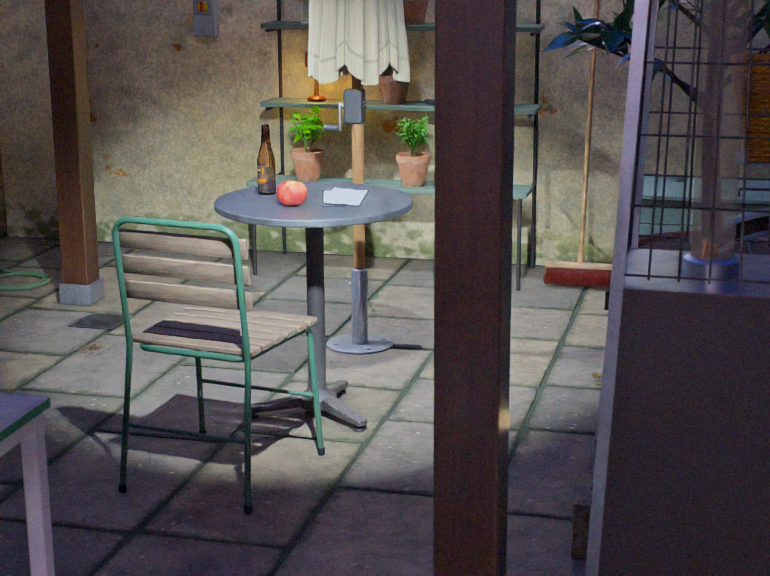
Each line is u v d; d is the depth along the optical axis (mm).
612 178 6484
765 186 6019
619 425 2954
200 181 6999
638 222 3214
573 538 3605
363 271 5344
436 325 2450
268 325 4103
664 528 2975
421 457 4297
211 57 6824
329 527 3806
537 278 6434
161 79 6918
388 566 3575
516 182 6602
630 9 3450
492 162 2354
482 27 2302
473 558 2543
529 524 3818
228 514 3893
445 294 2432
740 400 2879
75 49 5761
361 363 5212
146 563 3598
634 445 2954
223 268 3780
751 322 2842
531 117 6508
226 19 6759
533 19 6392
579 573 3532
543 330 5619
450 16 2311
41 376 5081
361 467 4220
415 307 5962
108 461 4279
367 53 5007
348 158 6775
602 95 6401
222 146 6924
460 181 2376
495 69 2314
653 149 6404
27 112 7145
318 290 4552
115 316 5836
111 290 6262
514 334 5567
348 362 5225
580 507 3579
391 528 3797
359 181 5262
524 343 5446
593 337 5521
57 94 5811
